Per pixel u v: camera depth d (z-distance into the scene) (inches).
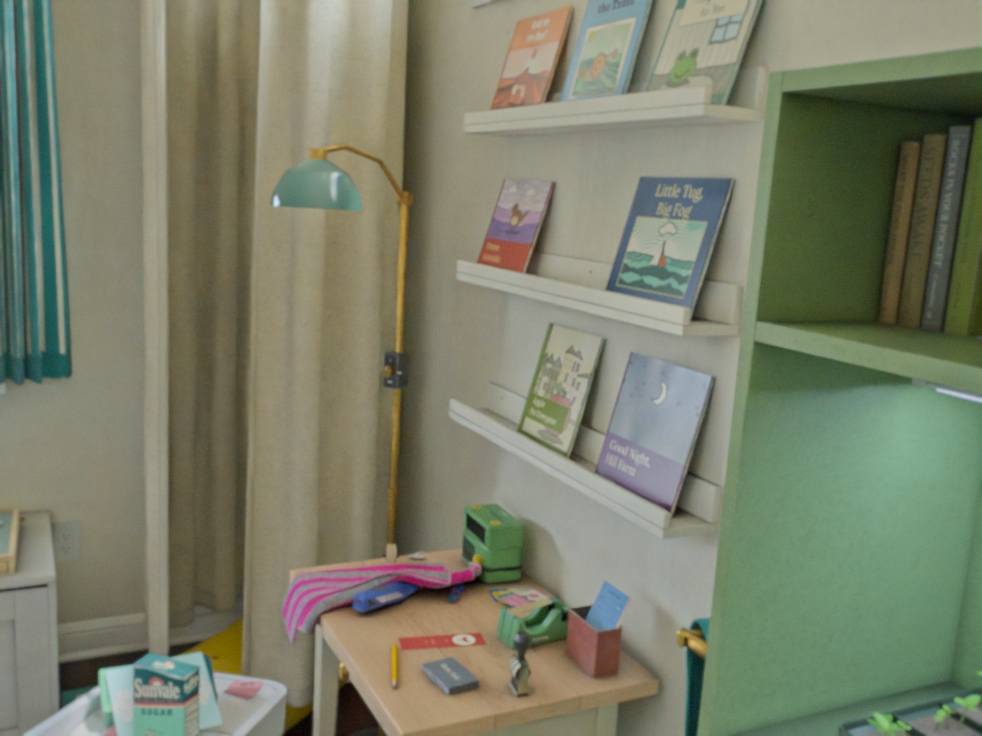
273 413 87.87
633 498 58.74
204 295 104.36
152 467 91.23
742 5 53.34
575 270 70.84
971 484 41.31
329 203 68.36
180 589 104.61
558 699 59.20
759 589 36.81
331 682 76.44
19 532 96.62
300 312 84.24
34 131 91.68
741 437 34.95
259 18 102.08
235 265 103.16
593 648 61.92
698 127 58.52
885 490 38.93
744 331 34.63
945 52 26.90
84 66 97.13
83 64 97.05
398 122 93.12
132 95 99.59
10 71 87.30
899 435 38.67
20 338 92.11
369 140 86.17
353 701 101.88
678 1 59.05
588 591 71.57
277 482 89.05
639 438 62.20
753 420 35.00
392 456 85.36
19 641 87.33
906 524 39.91
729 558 35.80
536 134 75.56
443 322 94.56
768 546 36.58
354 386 90.41
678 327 54.21
